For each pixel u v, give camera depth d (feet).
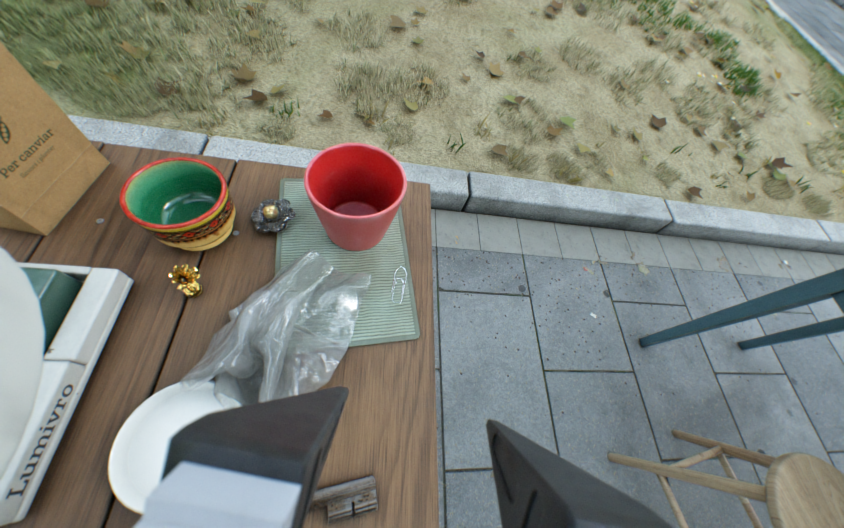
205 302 1.139
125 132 3.865
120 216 1.219
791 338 4.207
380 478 1.003
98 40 4.291
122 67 4.236
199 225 1.063
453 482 3.213
